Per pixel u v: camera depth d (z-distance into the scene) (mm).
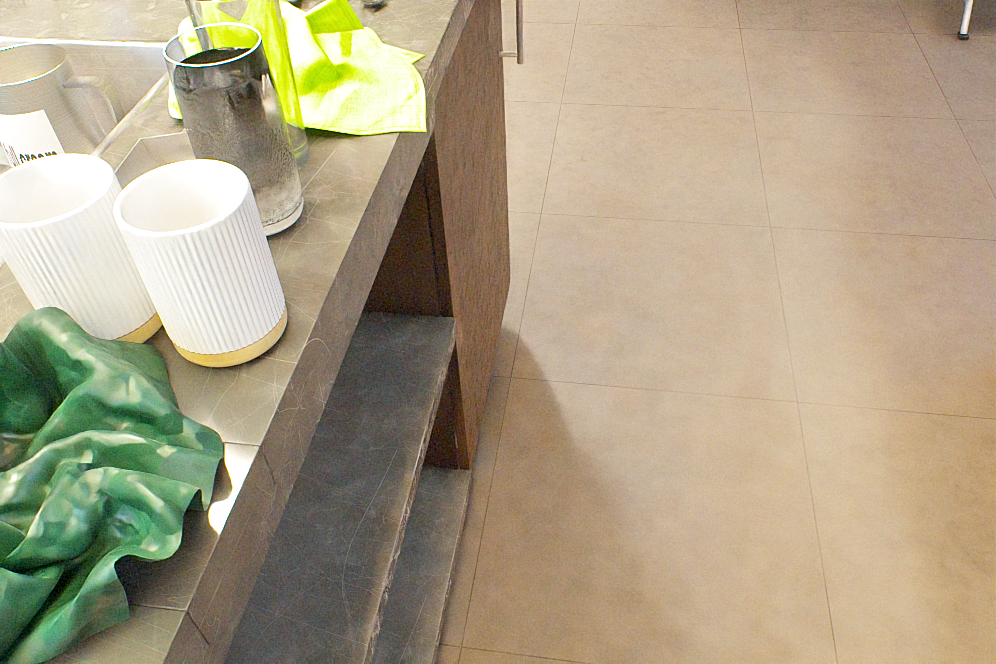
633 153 2336
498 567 1403
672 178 2238
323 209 615
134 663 366
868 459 1539
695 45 2819
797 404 1642
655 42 2847
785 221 2081
